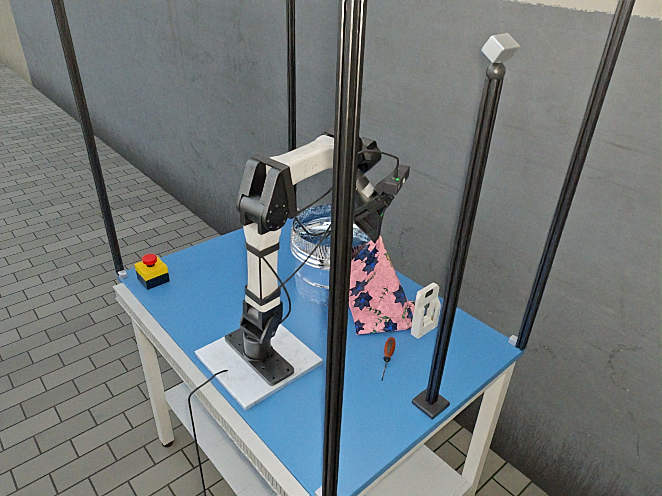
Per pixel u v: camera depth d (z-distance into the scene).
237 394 1.094
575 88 1.244
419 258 1.867
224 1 2.295
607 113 1.207
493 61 0.706
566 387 1.555
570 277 1.422
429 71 1.560
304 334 1.285
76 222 3.261
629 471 1.482
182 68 2.834
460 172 1.596
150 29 2.986
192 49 2.673
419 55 1.569
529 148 1.390
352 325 1.319
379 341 1.271
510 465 1.851
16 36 5.737
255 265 1.052
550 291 1.487
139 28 3.101
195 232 3.197
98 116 4.342
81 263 2.870
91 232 3.161
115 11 3.302
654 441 1.390
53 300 2.582
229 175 2.822
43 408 2.008
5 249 2.970
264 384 1.120
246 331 1.151
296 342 1.237
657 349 1.301
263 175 1.006
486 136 0.770
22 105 5.296
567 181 1.021
